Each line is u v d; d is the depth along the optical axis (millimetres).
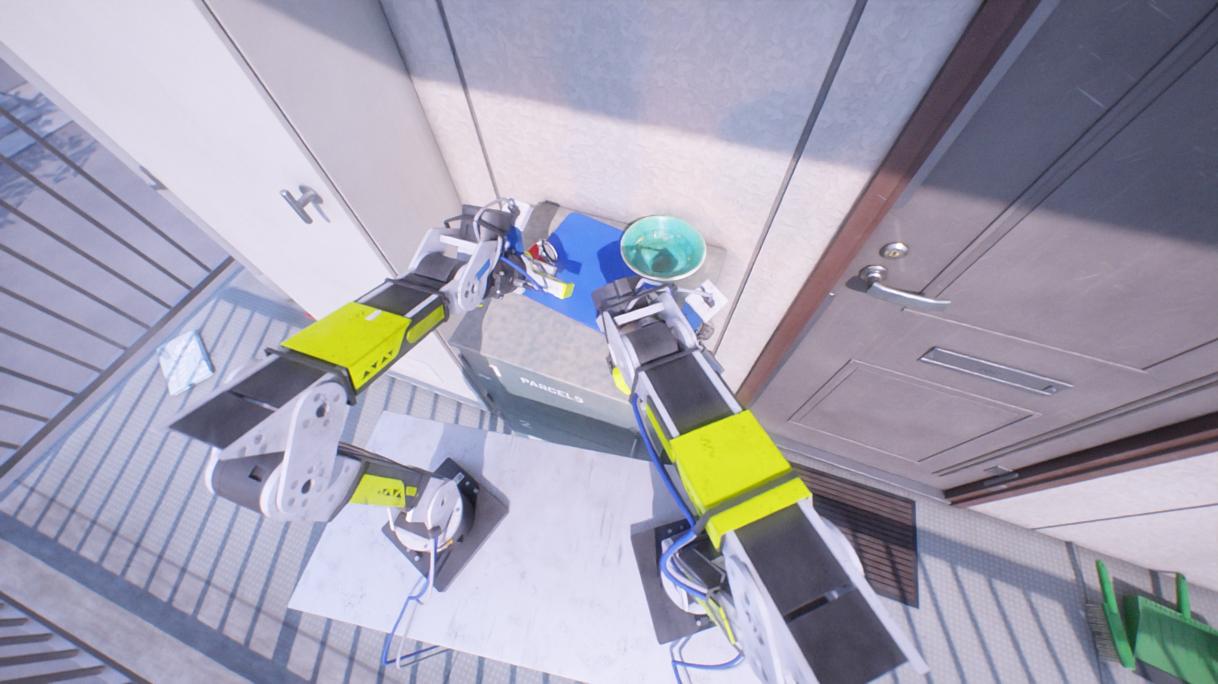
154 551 1451
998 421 1073
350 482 387
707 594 346
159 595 1383
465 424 1673
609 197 883
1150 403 858
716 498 287
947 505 1498
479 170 954
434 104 843
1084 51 480
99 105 754
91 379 1657
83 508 1526
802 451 1580
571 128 776
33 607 1370
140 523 1497
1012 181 614
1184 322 694
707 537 485
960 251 732
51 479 1580
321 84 652
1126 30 455
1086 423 970
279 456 320
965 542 1436
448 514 595
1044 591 1361
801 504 280
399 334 387
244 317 1952
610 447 988
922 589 1367
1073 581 1374
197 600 1375
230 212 939
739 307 1028
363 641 1313
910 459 1399
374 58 725
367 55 711
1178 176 541
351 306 403
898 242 759
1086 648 1284
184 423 284
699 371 371
